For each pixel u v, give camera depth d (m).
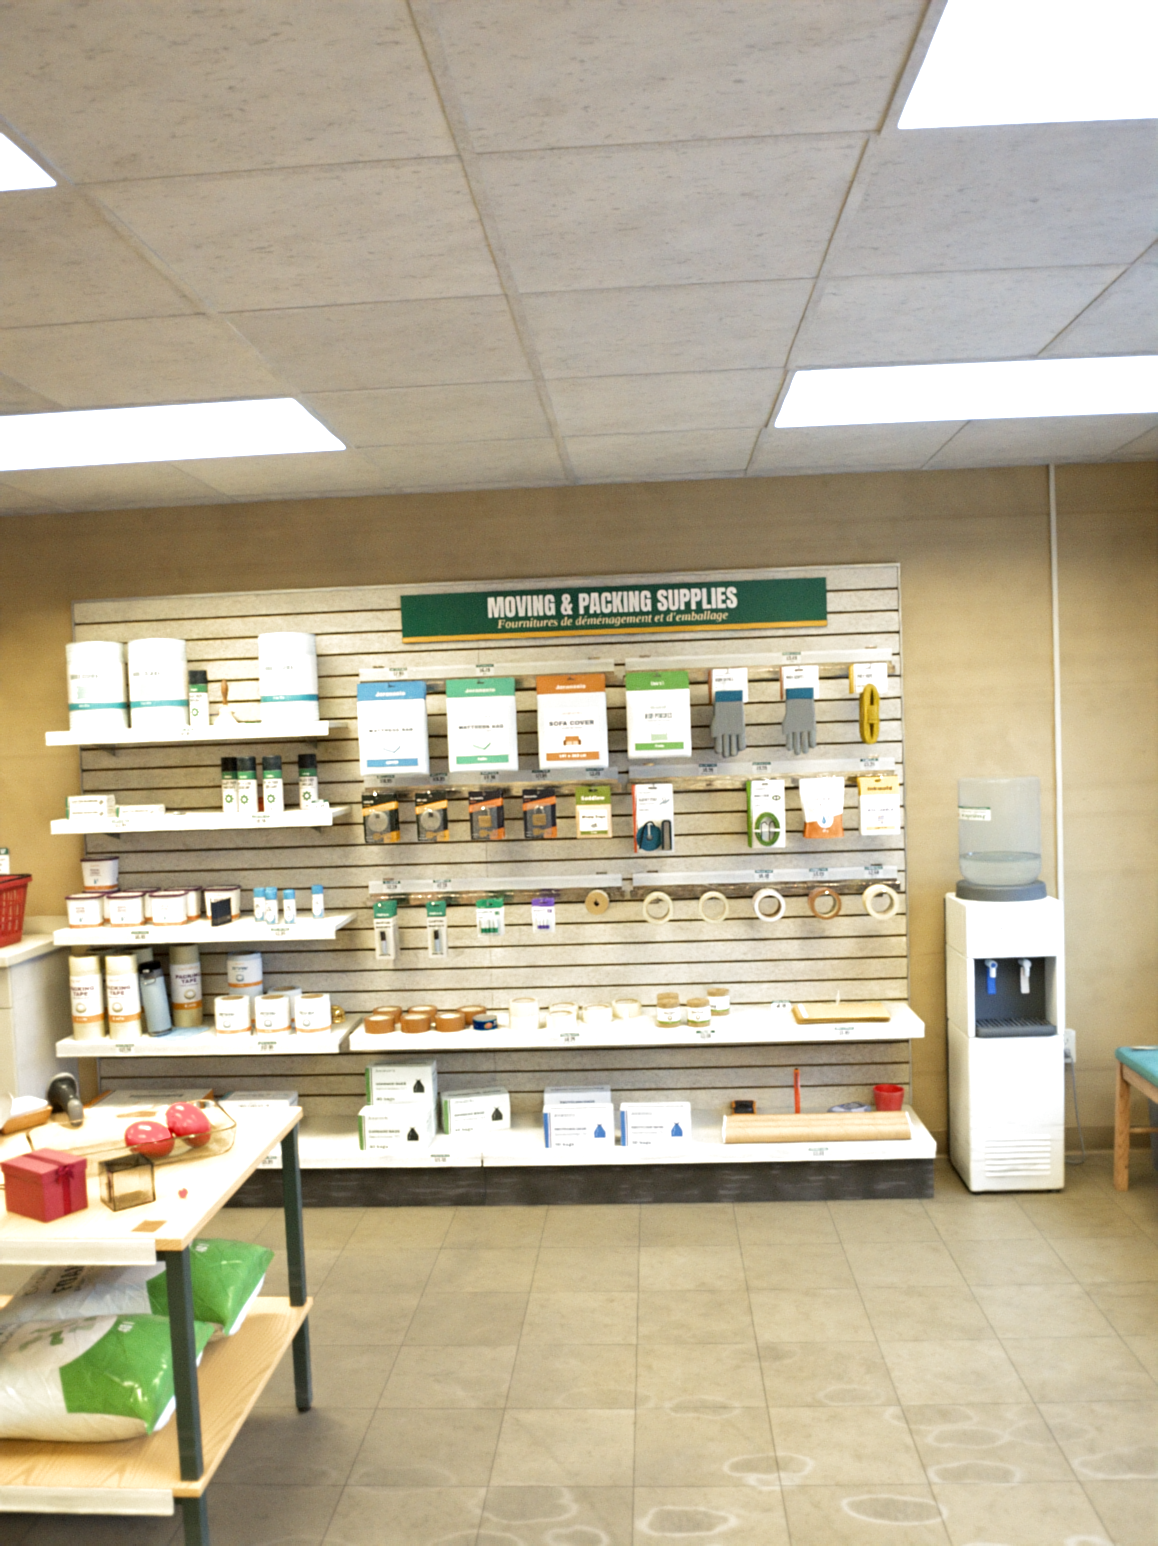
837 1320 3.251
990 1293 3.364
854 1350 3.089
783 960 4.436
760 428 3.645
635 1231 3.892
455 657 4.438
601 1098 4.307
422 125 1.749
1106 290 2.524
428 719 4.454
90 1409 2.240
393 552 4.451
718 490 4.373
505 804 4.453
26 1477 2.209
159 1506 2.172
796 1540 2.363
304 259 2.229
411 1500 2.537
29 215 1.985
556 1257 3.718
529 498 4.413
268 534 4.474
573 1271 3.616
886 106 1.736
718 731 4.208
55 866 4.582
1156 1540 2.305
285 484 4.199
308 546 4.468
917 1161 4.059
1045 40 1.562
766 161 1.903
